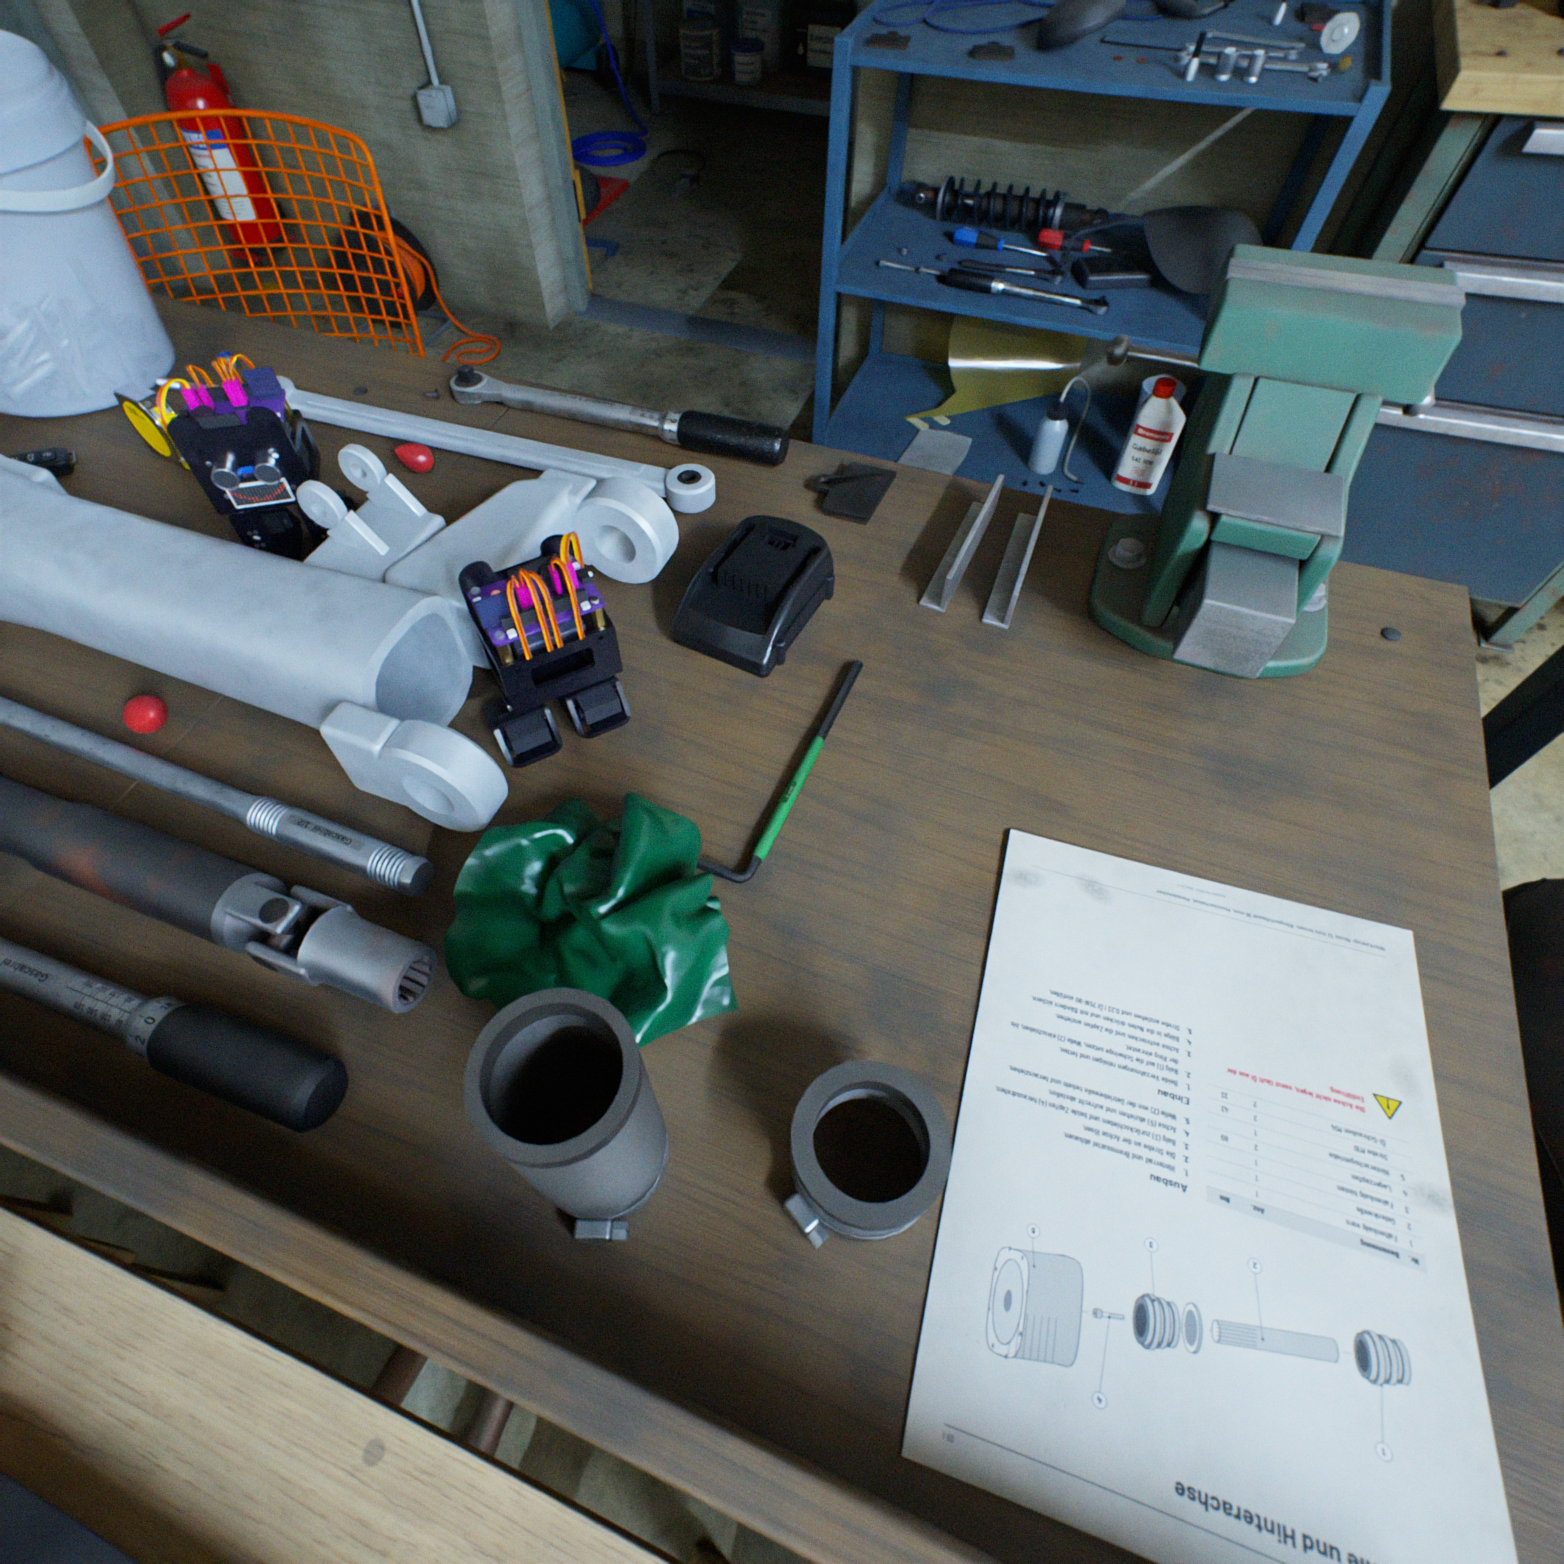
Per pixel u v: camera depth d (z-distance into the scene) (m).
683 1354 0.350
